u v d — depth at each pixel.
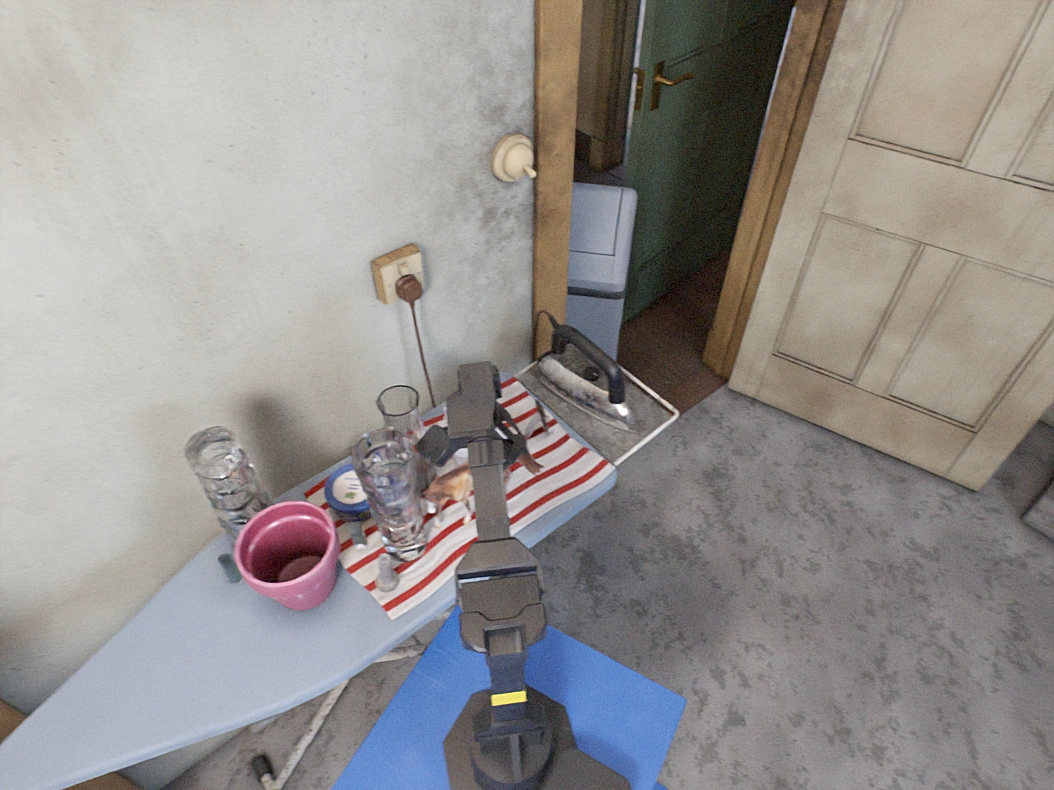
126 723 0.910
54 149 0.750
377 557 1.087
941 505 2.211
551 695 1.121
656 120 2.184
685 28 2.059
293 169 0.948
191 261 0.927
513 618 0.741
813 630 1.913
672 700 1.118
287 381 1.161
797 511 2.187
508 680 0.796
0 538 0.975
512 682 0.803
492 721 0.911
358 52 0.913
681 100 2.232
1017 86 1.514
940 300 1.912
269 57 0.842
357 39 0.902
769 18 2.382
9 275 0.791
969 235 1.761
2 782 0.861
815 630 1.913
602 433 1.289
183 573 1.063
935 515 2.184
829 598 1.980
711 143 2.540
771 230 2.108
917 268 1.888
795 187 1.930
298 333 1.118
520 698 0.841
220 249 0.945
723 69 2.325
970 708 1.773
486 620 0.739
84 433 0.967
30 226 0.777
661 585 2.001
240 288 1.000
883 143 1.738
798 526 2.148
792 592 1.992
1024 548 2.106
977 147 1.628
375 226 1.097
